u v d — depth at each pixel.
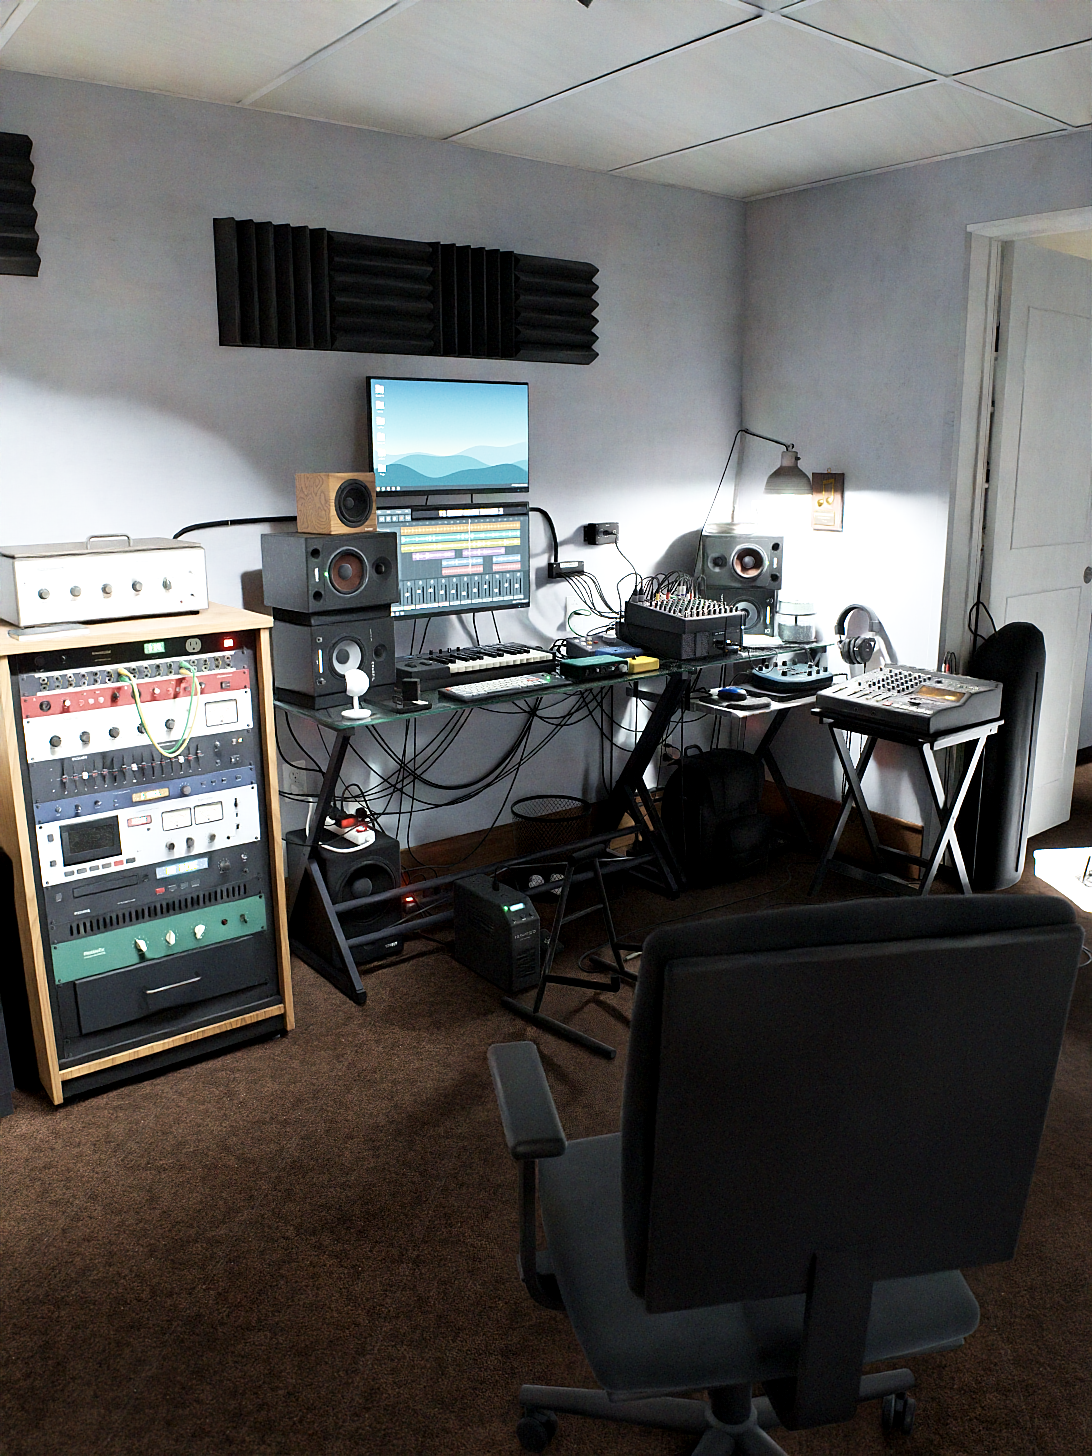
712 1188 1.035
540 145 3.173
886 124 2.934
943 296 3.342
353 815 3.112
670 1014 0.961
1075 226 3.116
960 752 3.715
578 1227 1.393
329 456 3.096
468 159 3.184
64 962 2.356
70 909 2.344
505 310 3.315
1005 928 1.019
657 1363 1.189
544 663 3.273
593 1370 1.204
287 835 3.153
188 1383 1.678
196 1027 2.564
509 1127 1.251
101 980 2.404
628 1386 1.186
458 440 3.221
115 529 2.776
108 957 2.414
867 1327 1.118
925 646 3.582
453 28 2.273
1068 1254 1.948
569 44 2.370
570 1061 2.619
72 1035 2.394
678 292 3.760
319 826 2.926
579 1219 1.407
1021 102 2.713
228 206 2.794
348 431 3.117
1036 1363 1.706
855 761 3.871
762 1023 0.981
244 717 2.510
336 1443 1.575
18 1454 1.538
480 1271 1.931
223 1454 1.552
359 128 2.966
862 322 3.582
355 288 3.014
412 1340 1.773
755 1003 0.972
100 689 2.301
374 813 3.337
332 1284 1.896
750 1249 1.070
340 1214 2.079
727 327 3.927
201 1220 2.056
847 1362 1.127
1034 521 3.705
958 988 1.007
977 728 3.271
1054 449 3.710
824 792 4.000
